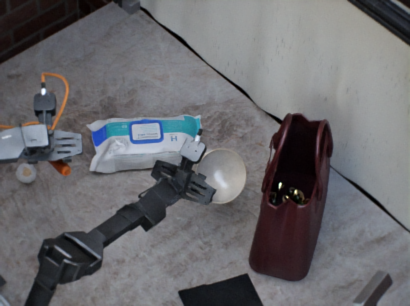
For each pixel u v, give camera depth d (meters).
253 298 2.497
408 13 2.225
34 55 2.982
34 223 2.615
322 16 2.476
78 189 2.687
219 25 2.840
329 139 2.471
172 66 2.970
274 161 2.365
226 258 2.569
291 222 2.405
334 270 2.556
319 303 2.495
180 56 2.996
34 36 3.624
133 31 3.055
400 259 2.581
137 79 2.935
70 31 3.047
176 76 2.946
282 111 2.832
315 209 2.442
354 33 2.414
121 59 2.982
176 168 2.440
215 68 2.967
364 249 2.597
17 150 2.198
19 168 2.670
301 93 2.706
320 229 2.632
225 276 2.536
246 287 2.516
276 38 2.664
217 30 2.860
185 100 2.891
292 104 2.773
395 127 2.483
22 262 2.541
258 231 2.443
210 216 2.647
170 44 3.025
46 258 2.078
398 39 2.312
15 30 3.538
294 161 2.708
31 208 2.644
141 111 2.860
